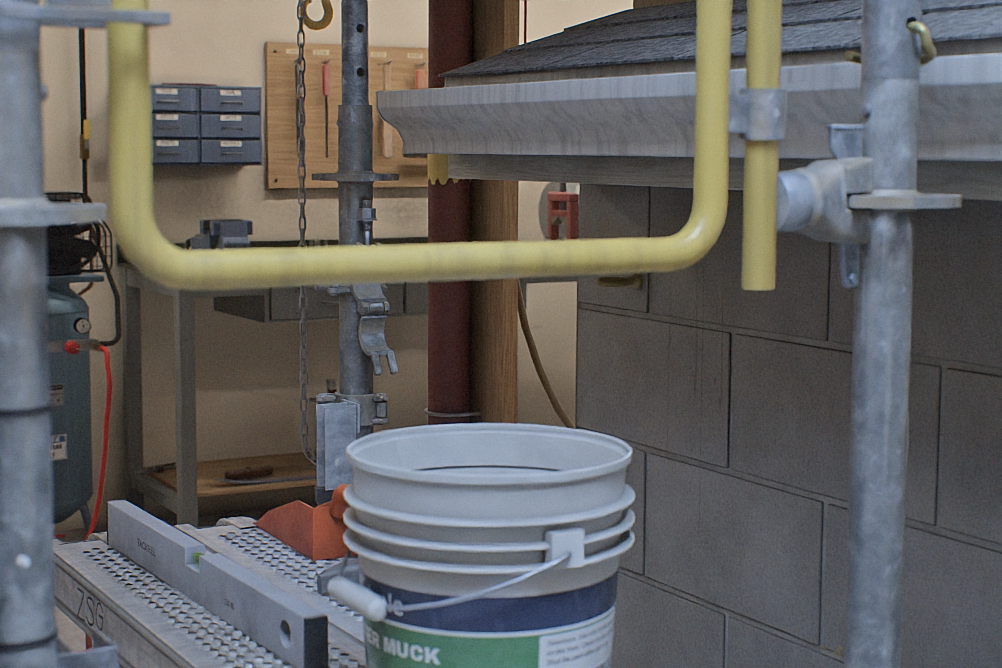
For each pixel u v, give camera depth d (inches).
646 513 99.07
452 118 88.66
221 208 220.22
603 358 102.05
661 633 98.05
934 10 68.82
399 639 54.09
